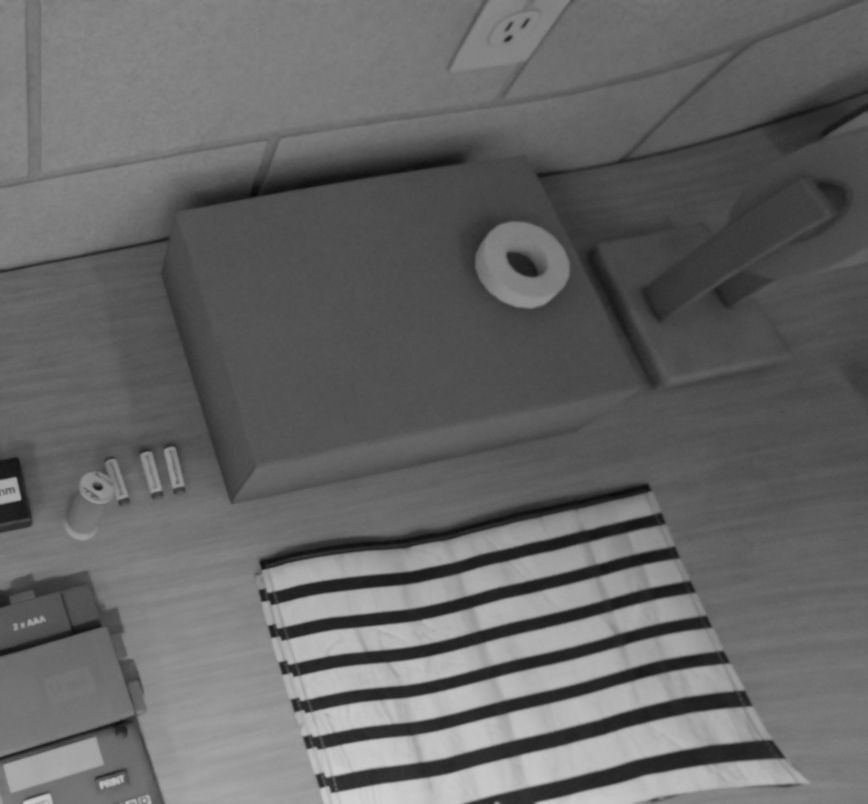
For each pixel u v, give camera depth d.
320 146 0.712
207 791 0.634
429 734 0.638
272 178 0.741
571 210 0.795
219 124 0.661
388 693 0.646
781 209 0.625
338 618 0.664
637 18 0.643
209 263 0.674
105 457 0.719
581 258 0.778
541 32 0.621
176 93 0.619
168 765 0.640
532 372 0.641
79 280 0.775
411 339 0.651
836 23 0.728
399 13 0.582
